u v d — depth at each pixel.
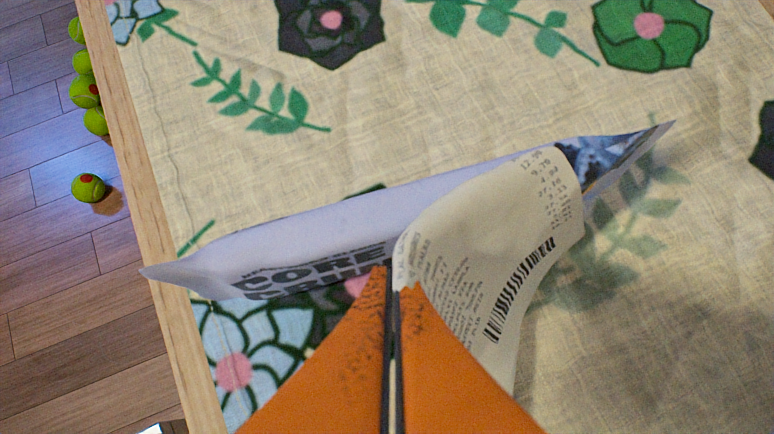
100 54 0.250
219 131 0.232
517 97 0.229
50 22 1.354
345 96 0.234
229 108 0.235
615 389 0.191
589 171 0.160
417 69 0.236
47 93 1.288
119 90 0.243
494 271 0.173
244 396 0.198
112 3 0.257
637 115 0.224
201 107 0.237
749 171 0.213
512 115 0.227
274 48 0.244
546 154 0.152
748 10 0.236
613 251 0.207
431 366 0.095
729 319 0.196
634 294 0.201
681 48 0.232
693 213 0.209
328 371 0.094
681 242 0.206
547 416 0.190
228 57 0.244
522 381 0.194
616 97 0.227
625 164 0.182
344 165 0.224
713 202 0.210
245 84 0.239
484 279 0.170
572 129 0.223
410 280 0.129
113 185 1.202
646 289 0.201
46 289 1.135
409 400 0.086
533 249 0.180
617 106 0.225
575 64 0.233
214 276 0.159
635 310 0.199
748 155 0.215
